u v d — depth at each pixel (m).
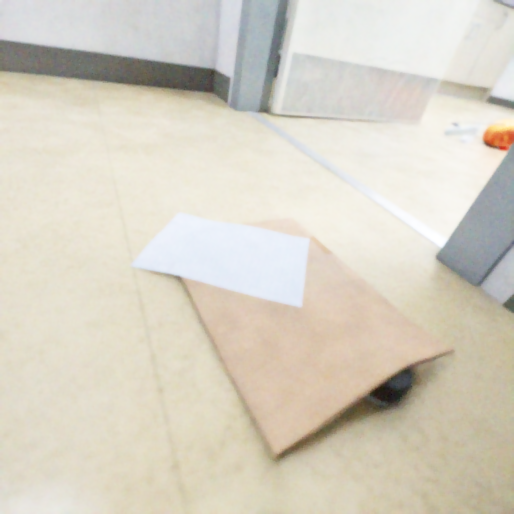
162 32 1.134
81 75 1.114
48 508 0.187
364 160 0.895
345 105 1.288
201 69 1.255
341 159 0.864
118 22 1.068
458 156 1.147
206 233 0.440
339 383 0.255
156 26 1.116
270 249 0.430
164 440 0.227
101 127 0.742
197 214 0.492
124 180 0.543
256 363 0.281
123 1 1.040
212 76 1.288
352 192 0.679
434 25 1.256
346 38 1.107
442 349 0.300
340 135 1.095
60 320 0.293
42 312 0.297
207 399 0.256
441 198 0.746
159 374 0.267
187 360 0.282
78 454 0.211
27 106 0.776
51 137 0.642
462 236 0.466
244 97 1.106
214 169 0.651
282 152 0.824
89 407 0.236
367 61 1.209
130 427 0.230
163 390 0.256
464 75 3.479
